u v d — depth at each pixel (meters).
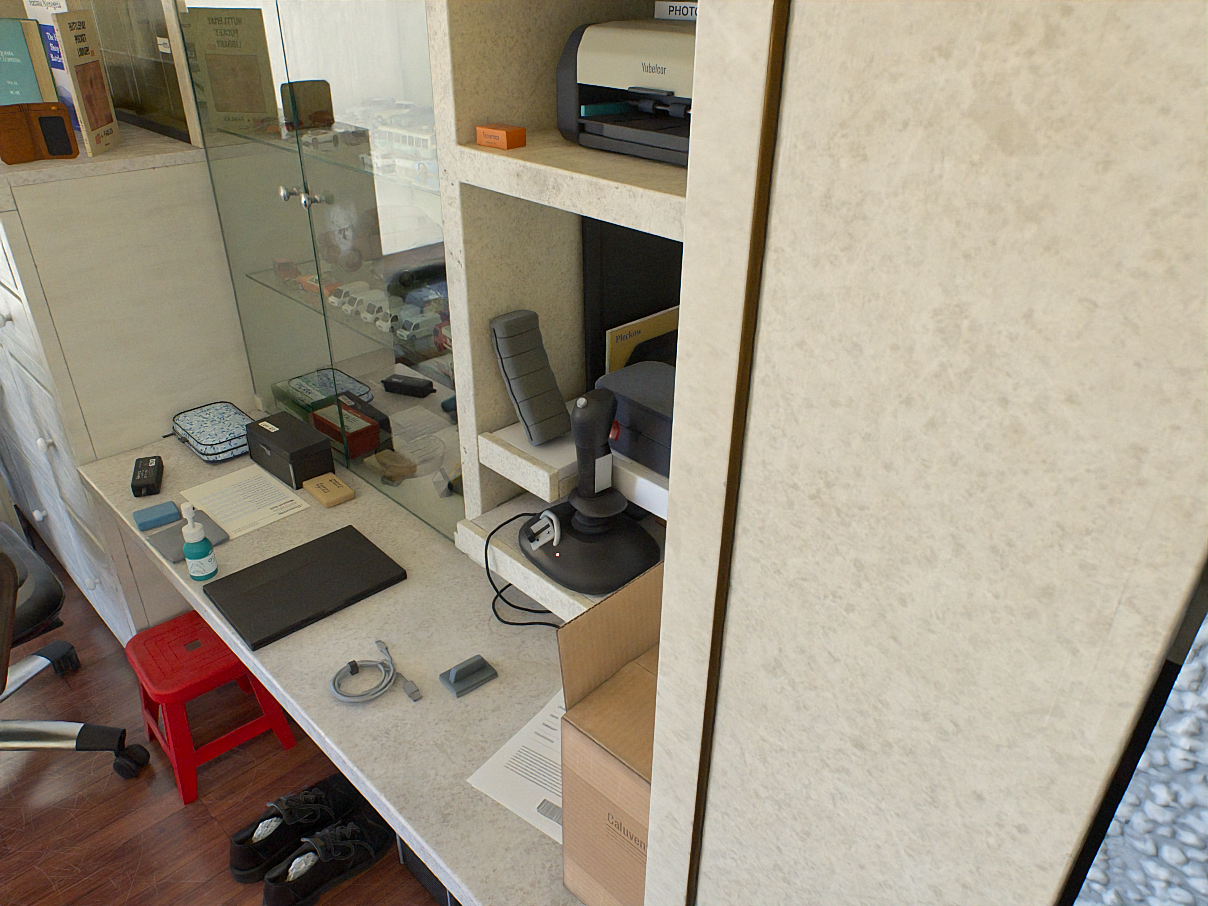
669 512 0.426
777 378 0.351
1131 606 0.280
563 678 0.796
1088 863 0.528
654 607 0.871
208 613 1.325
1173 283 0.241
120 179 1.566
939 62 0.265
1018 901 0.355
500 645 1.261
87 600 2.347
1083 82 0.240
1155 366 0.251
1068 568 0.291
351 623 1.299
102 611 2.132
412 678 1.202
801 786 0.426
